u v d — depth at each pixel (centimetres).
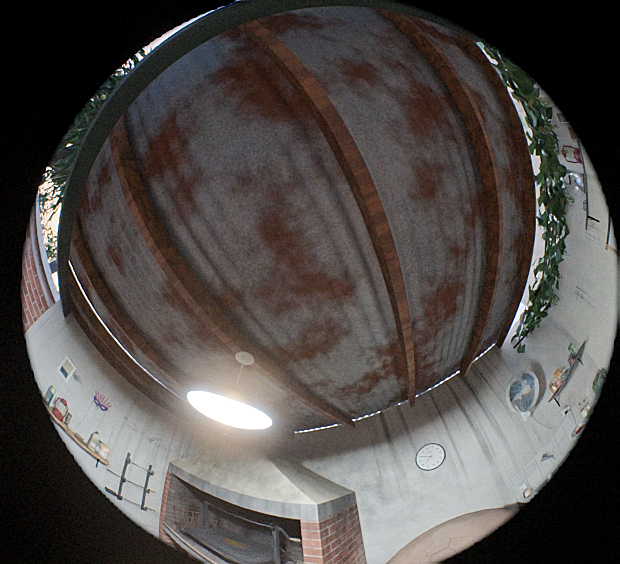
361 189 38.4
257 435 122.9
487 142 26.2
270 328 70.1
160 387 95.8
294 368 86.1
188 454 101.3
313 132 36.9
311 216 49.7
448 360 110.7
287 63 16.1
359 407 127.2
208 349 75.8
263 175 41.5
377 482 77.6
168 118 21.9
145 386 106.8
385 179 45.8
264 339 73.4
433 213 51.6
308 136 37.6
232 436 126.4
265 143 36.9
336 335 76.1
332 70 22.7
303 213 49.6
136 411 78.2
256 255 53.8
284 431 146.1
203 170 37.1
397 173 44.9
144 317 60.6
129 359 76.9
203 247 49.7
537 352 70.0
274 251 54.3
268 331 70.2
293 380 88.1
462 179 44.1
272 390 99.1
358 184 37.8
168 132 25.2
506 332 100.8
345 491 71.6
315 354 81.8
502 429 51.4
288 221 49.5
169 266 42.0
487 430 62.6
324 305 68.2
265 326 68.9
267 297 62.7
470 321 88.0
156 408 107.3
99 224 30.7
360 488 77.3
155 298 56.4
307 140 38.1
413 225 54.5
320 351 80.7
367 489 74.2
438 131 34.1
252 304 63.7
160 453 68.5
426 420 111.0
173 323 65.8
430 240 57.3
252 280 58.4
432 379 124.5
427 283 67.7
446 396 119.0
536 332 83.9
